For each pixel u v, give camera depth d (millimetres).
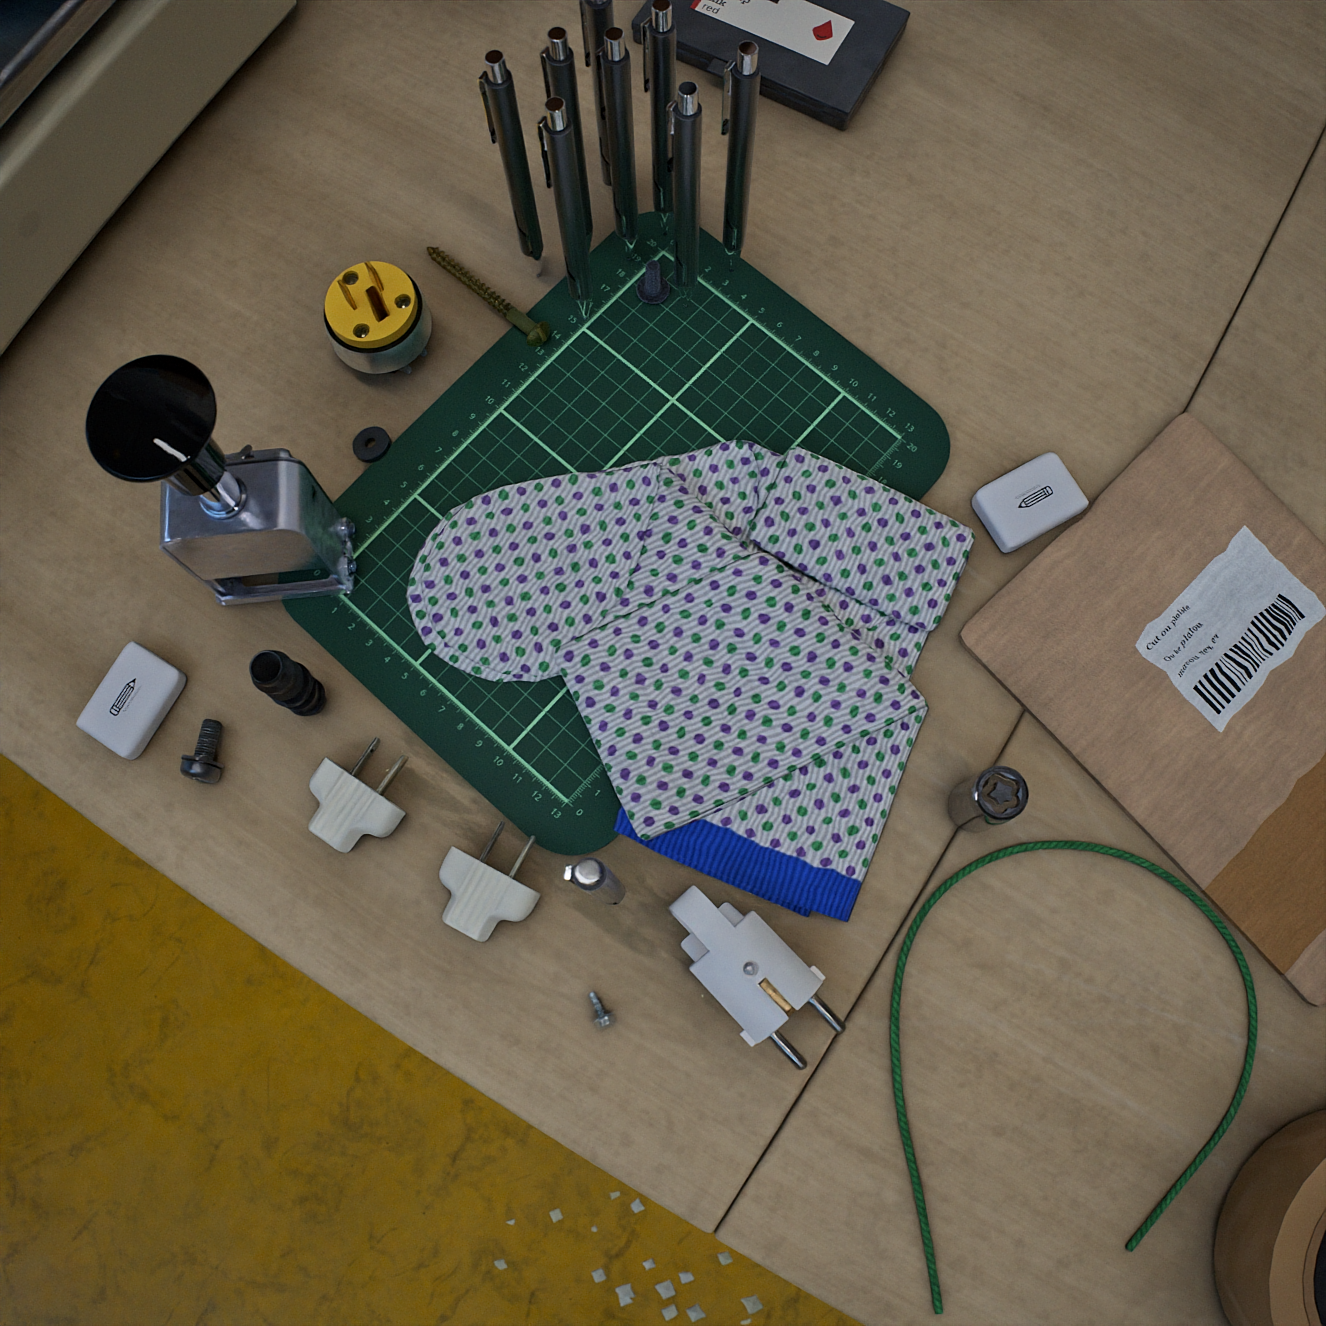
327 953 470
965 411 523
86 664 494
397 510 507
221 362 525
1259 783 484
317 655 496
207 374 524
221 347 527
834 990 469
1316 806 482
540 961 471
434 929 473
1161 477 513
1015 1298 443
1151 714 490
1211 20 576
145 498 511
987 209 546
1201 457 516
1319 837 479
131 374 358
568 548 497
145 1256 1262
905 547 489
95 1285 1252
